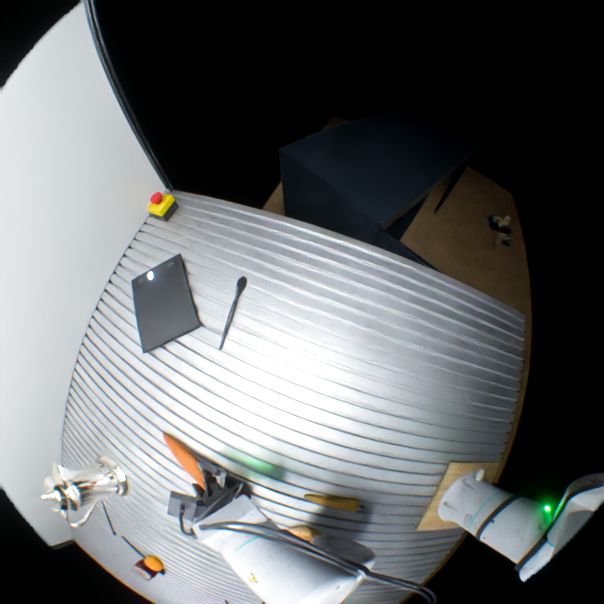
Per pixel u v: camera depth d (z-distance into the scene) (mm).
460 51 859
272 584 70
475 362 439
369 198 699
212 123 742
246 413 403
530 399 989
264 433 392
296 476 353
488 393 406
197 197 612
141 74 315
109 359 433
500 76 832
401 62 1293
